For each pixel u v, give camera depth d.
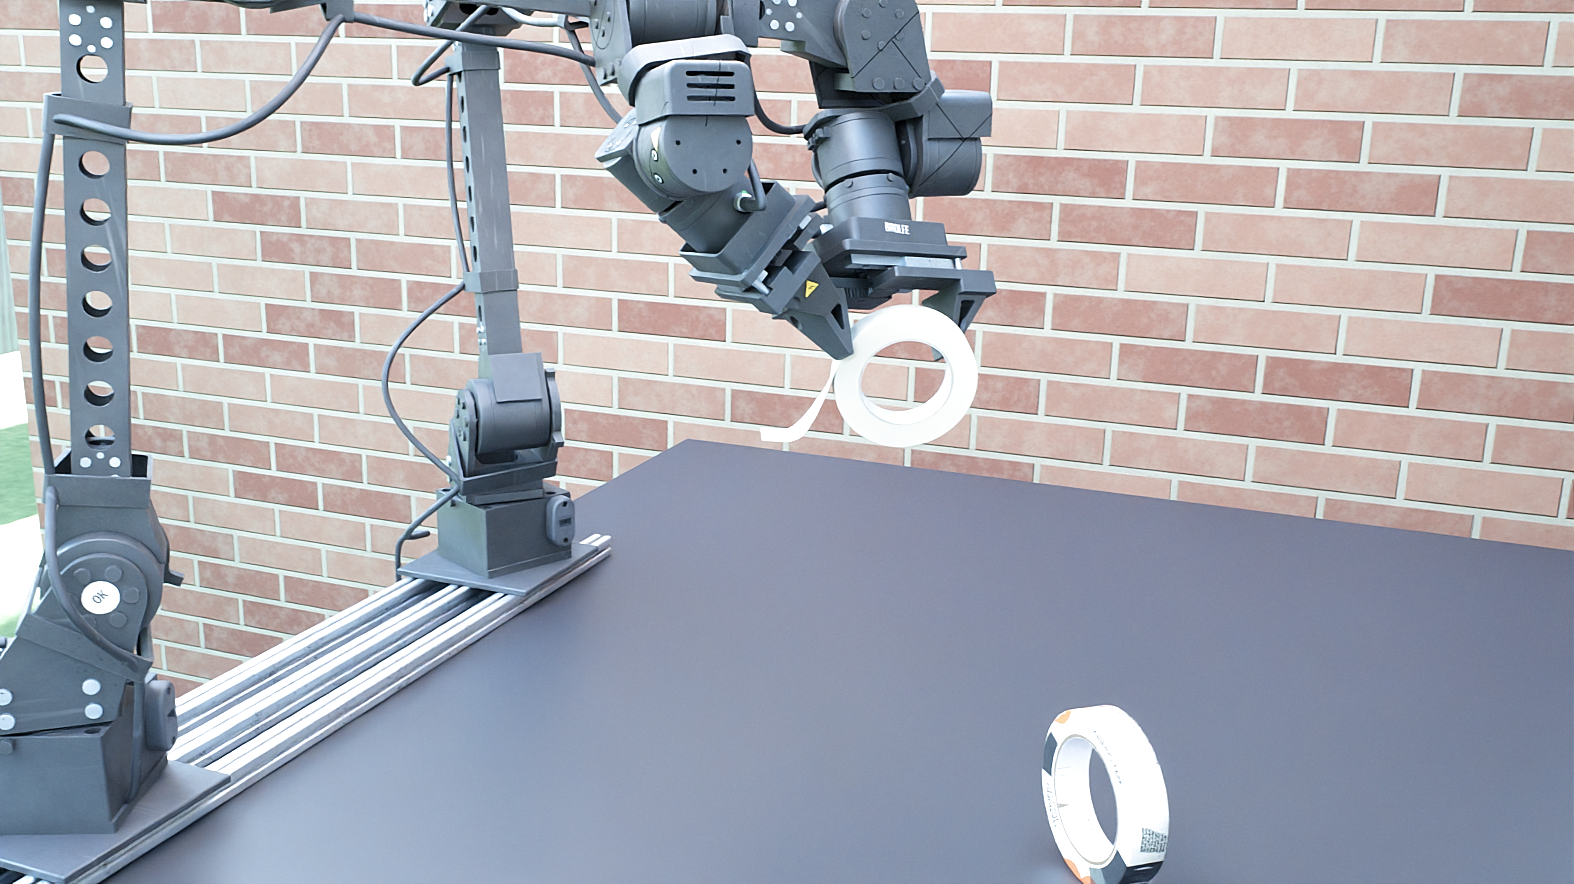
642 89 0.856
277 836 0.951
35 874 0.860
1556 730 1.152
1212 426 2.088
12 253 2.804
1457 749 1.115
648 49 0.861
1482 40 1.857
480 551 1.346
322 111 2.485
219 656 2.862
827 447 2.305
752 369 2.319
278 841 0.946
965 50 2.085
